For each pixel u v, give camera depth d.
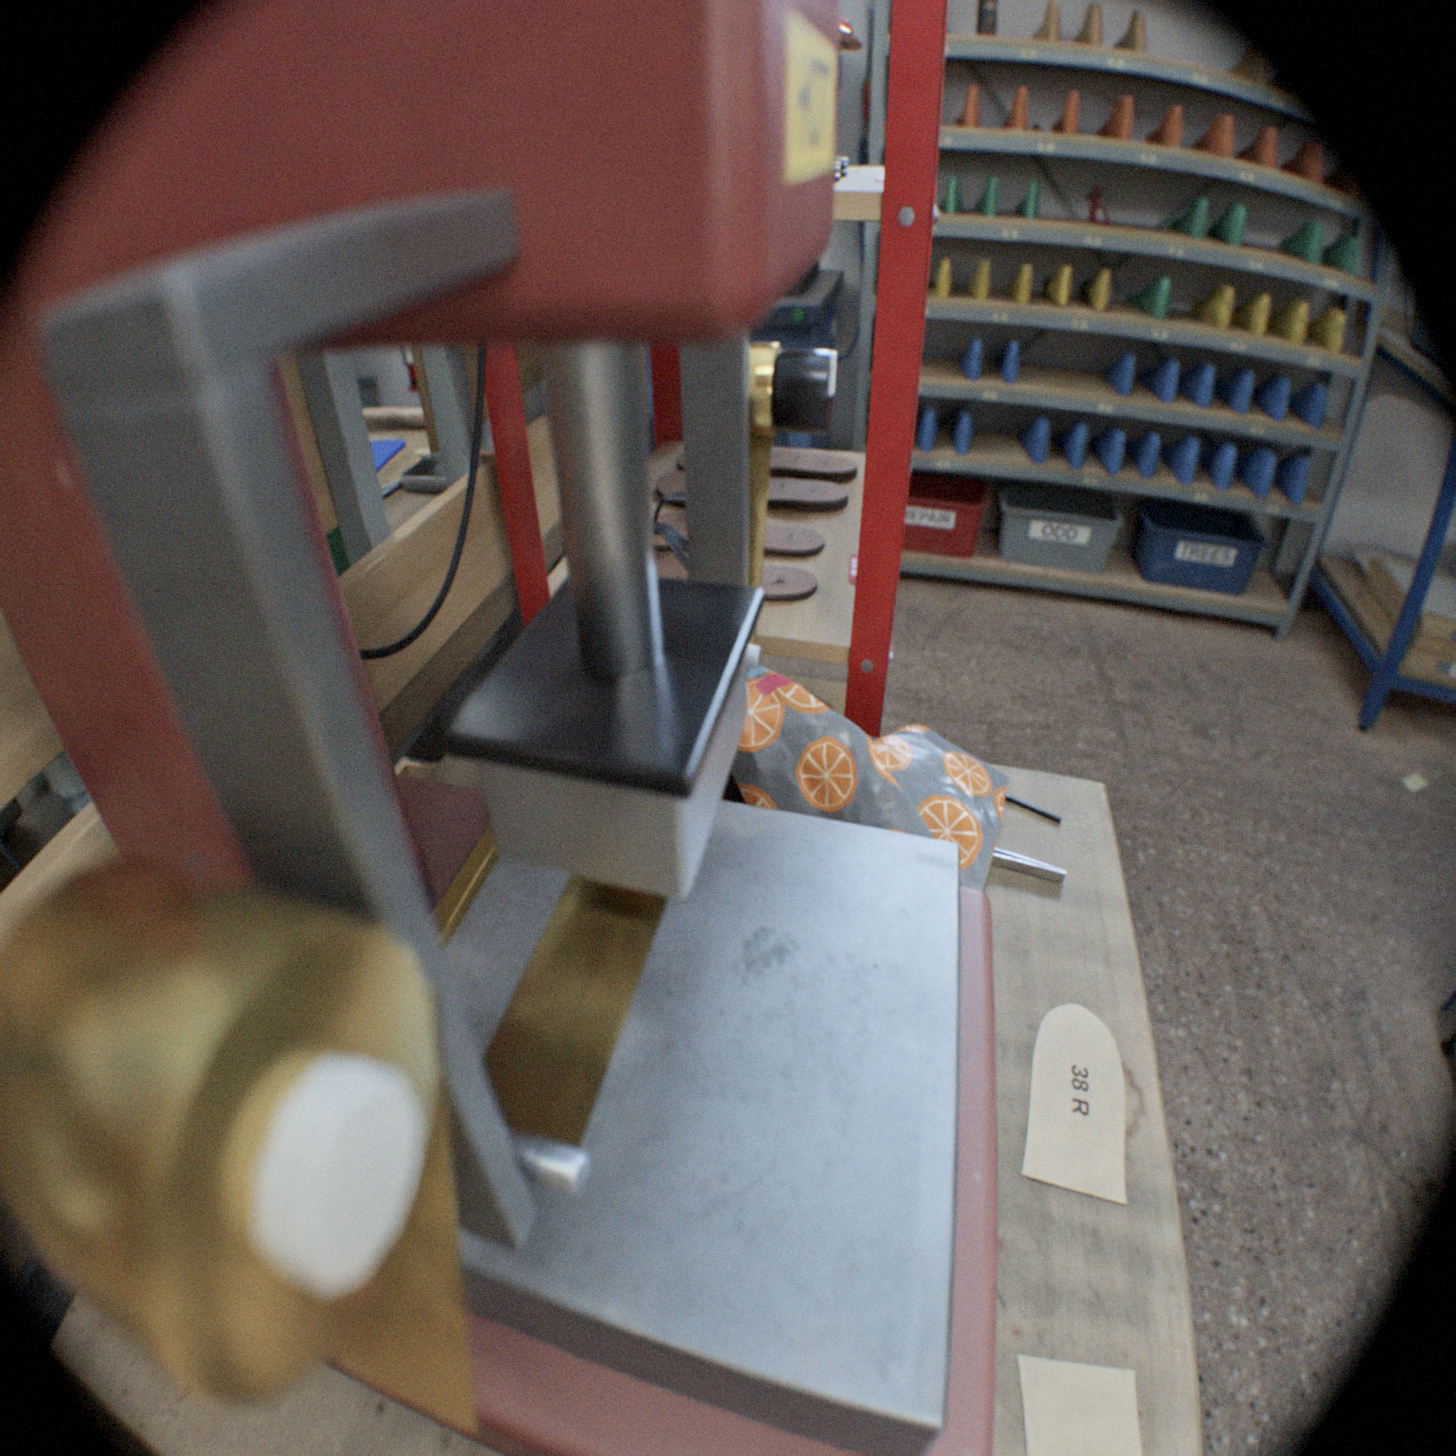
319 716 0.094
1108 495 2.481
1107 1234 0.357
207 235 0.139
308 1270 0.081
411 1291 0.143
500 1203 0.164
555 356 0.182
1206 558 2.279
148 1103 0.069
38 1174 0.070
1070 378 2.240
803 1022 0.317
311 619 0.090
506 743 0.207
